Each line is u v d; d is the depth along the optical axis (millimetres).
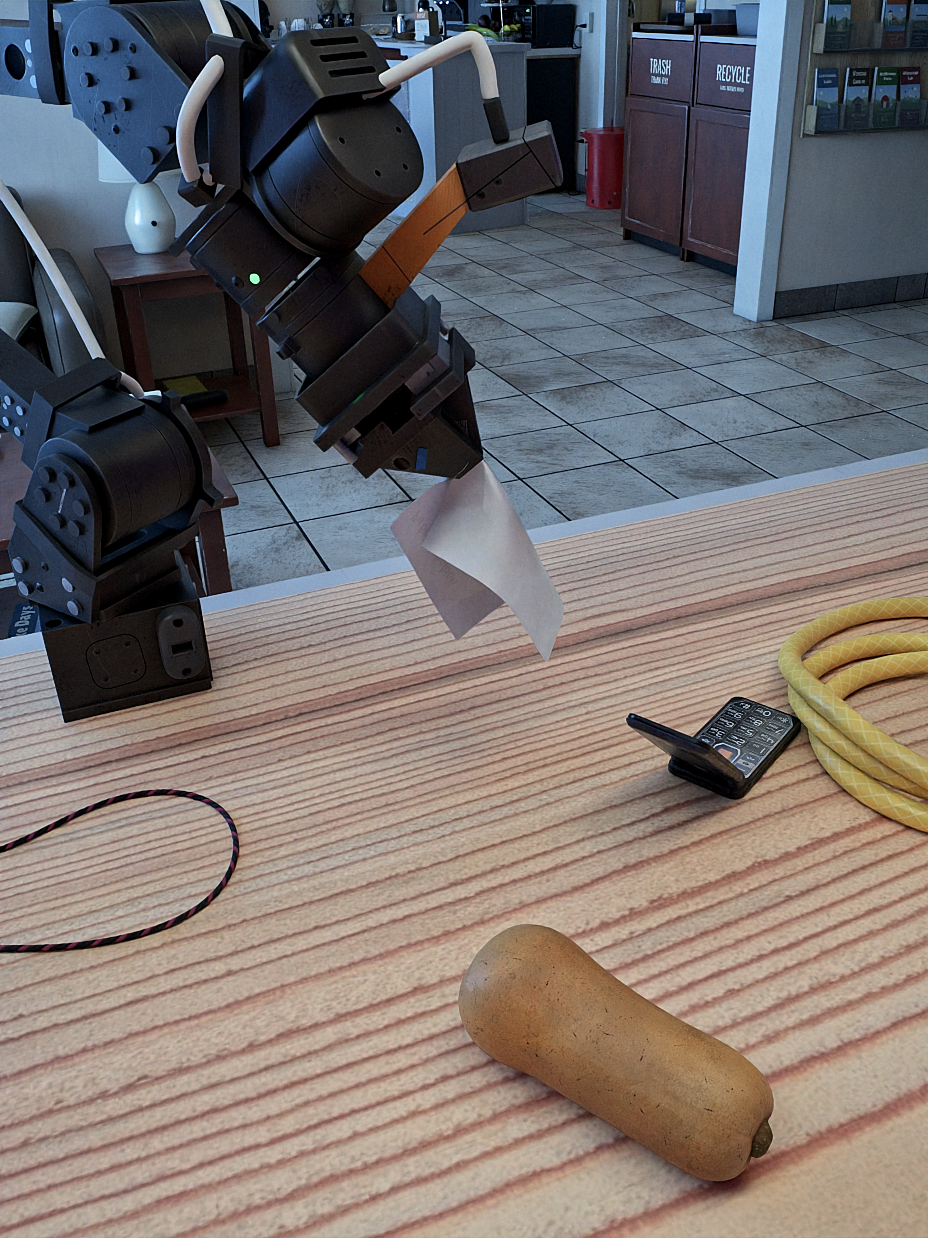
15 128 3196
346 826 597
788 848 572
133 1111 446
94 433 613
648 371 3993
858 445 3328
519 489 3101
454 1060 464
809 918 528
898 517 913
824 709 613
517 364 4103
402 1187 414
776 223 4345
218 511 2012
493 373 4022
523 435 3465
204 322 3683
